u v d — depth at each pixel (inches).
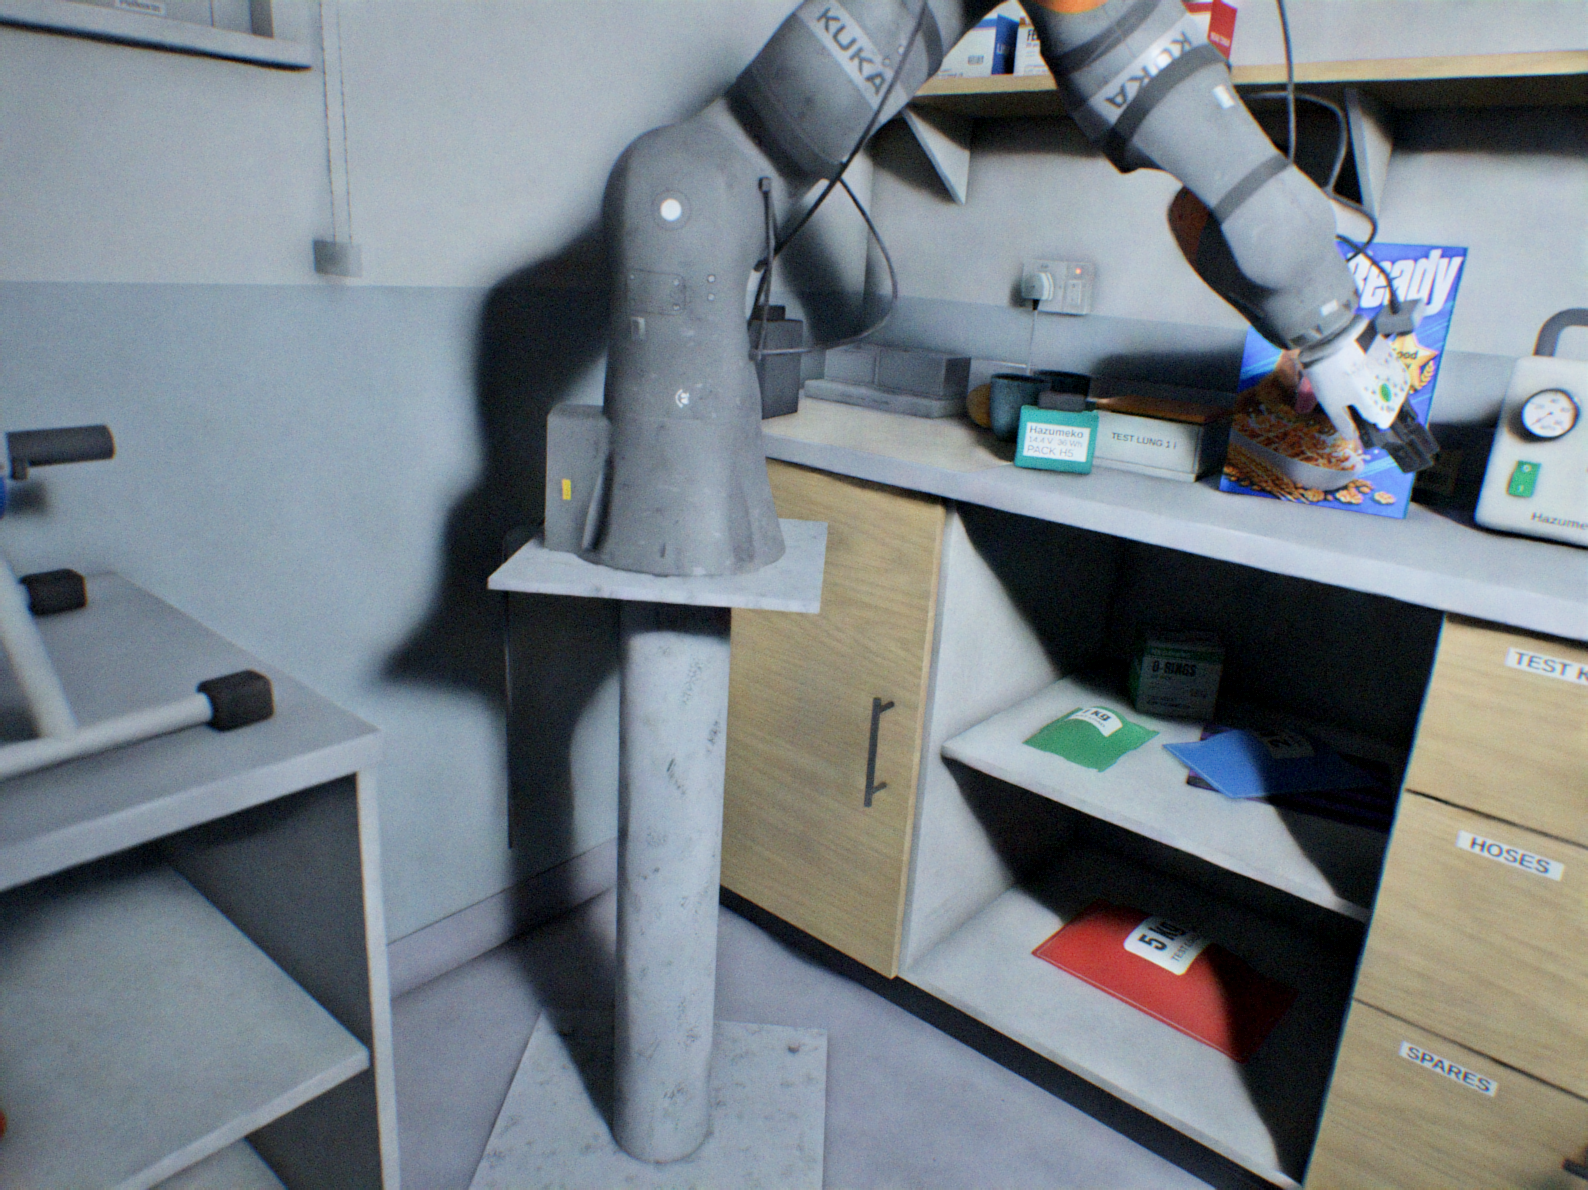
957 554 58.92
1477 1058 45.42
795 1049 64.52
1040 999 64.23
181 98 47.38
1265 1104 57.29
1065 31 40.03
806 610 42.90
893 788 62.96
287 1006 42.00
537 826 73.48
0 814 29.74
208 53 47.55
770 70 41.99
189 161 48.19
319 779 34.62
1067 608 71.45
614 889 80.23
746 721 69.76
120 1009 41.27
